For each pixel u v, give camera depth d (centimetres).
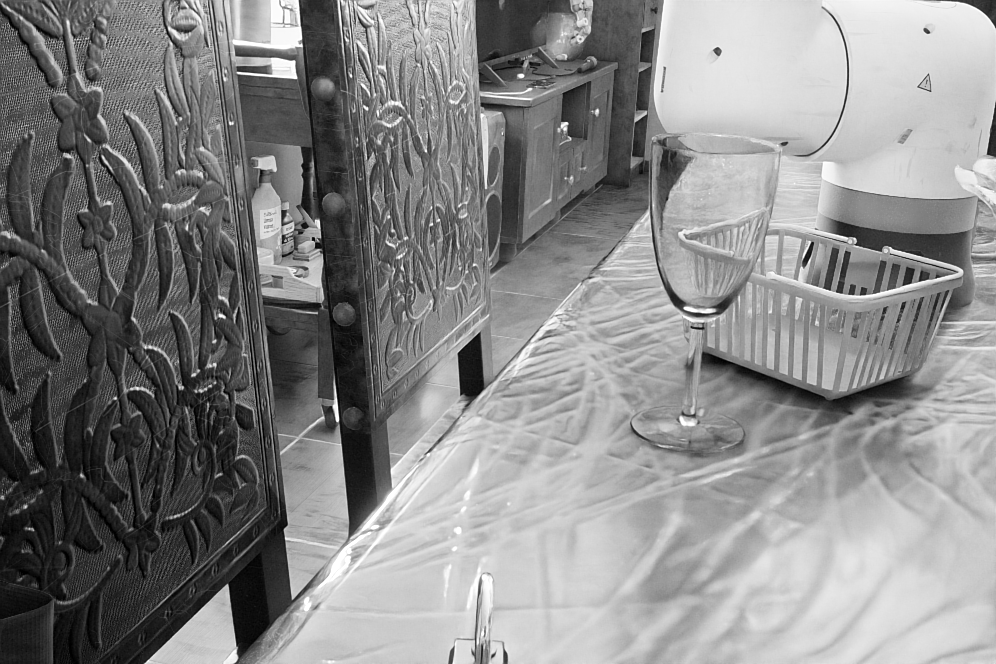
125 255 81.6
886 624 55.6
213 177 92.6
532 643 52.7
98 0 78.2
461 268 152.4
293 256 290.8
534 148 404.9
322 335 258.8
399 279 132.4
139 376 83.7
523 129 393.2
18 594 57.8
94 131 78.0
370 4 122.8
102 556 80.6
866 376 86.8
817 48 95.4
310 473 246.6
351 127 119.7
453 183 148.0
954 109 100.1
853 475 71.1
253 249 99.5
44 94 73.3
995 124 187.2
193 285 90.1
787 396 83.1
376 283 126.7
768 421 78.5
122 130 80.9
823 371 87.4
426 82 137.9
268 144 312.9
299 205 302.7
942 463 73.4
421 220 137.9
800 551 61.9
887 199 103.1
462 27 150.1
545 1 479.2
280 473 105.8
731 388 84.0
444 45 143.5
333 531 223.5
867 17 97.9
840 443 75.6
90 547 79.2
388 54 127.3
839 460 73.1
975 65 100.0
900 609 56.9
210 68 92.0
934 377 88.3
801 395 83.4
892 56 97.1
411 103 133.7
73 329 76.6
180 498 89.5
